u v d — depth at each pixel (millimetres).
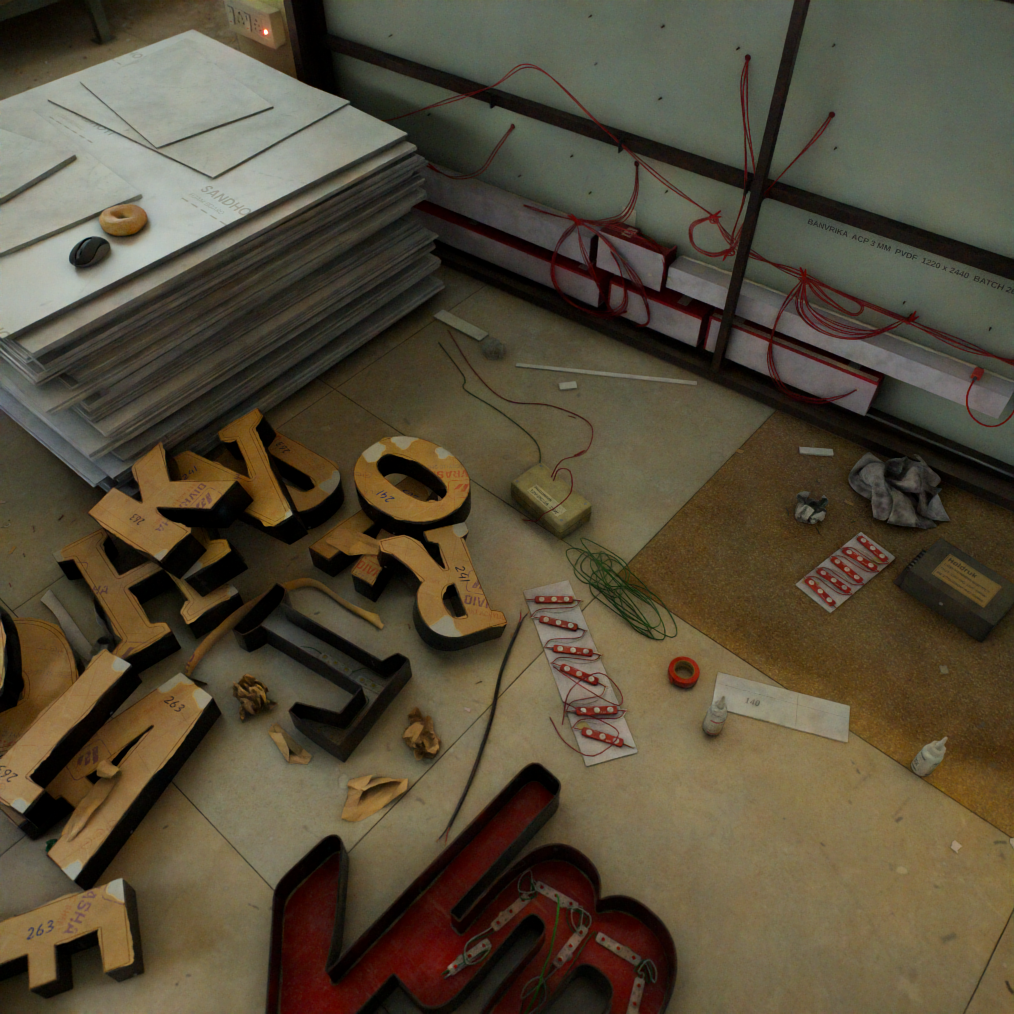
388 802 1404
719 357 1979
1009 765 1443
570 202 2076
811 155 1665
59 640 1536
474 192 2166
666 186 1894
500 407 1987
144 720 1439
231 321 1803
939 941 1274
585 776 1435
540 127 1990
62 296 1542
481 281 2283
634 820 1389
